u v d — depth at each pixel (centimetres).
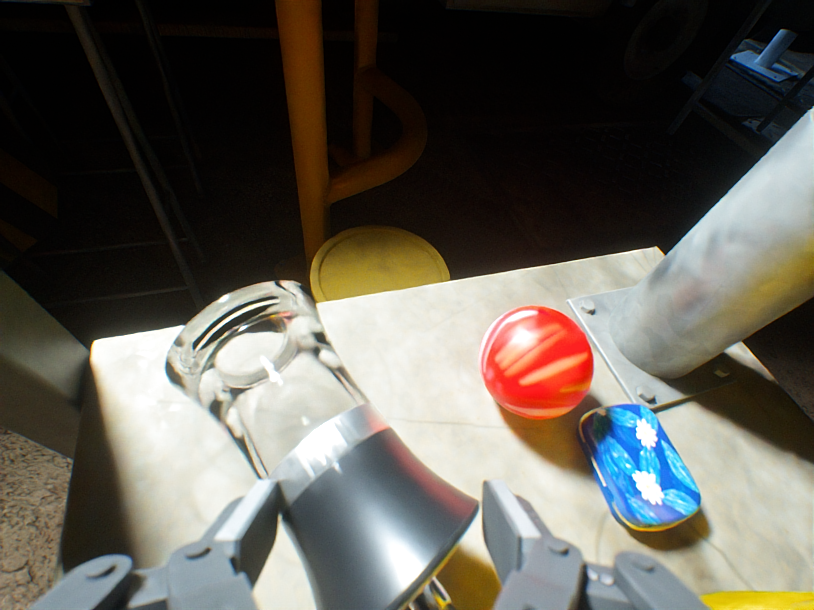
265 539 12.1
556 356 18.1
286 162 162.6
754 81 306.0
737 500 21.0
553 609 7.1
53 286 113.2
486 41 275.3
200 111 175.1
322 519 12.6
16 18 122.3
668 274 21.5
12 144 108.9
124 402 19.5
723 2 202.6
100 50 68.2
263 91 192.8
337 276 83.9
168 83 115.3
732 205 18.1
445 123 200.1
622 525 19.4
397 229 94.2
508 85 238.0
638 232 168.3
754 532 20.2
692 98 209.8
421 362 23.2
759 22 206.6
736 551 19.5
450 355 23.8
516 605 7.2
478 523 18.6
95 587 8.0
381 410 21.1
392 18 275.6
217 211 140.2
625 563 9.2
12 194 105.0
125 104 77.0
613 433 20.4
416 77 226.2
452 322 25.3
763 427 24.0
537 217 164.3
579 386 18.4
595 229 165.2
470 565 17.5
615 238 163.5
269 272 127.4
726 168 213.8
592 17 186.2
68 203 129.8
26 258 103.7
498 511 12.1
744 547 19.7
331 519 12.5
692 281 20.0
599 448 19.9
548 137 206.0
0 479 60.8
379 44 246.0
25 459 64.6
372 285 83.8
